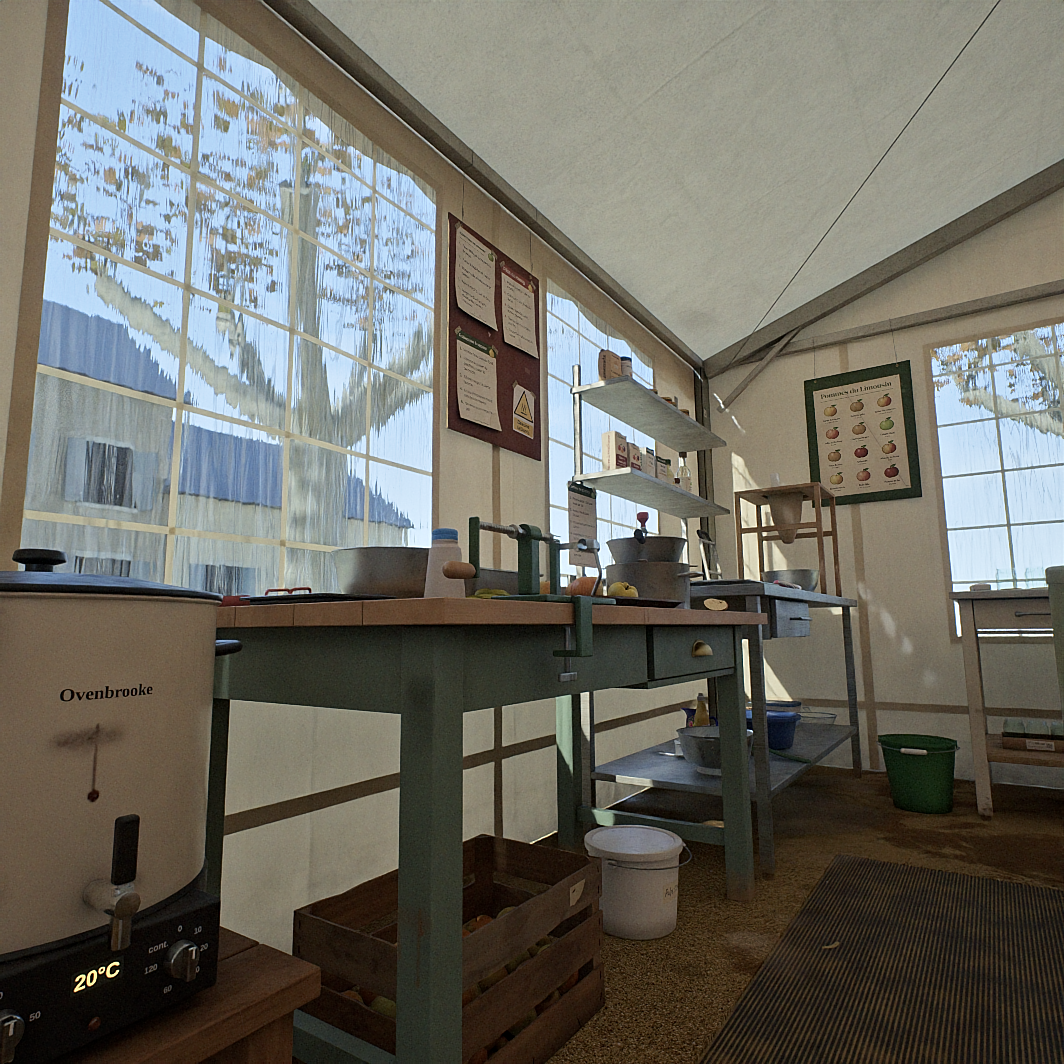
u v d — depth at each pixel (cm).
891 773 272.9
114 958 59.6
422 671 87.6
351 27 182.6
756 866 206.8
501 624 94.3
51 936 57.2
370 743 177.3
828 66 233.3
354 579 137.0
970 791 297.4
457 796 88.1
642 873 159.1
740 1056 115.8
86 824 59.9
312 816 160.3
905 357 354.2
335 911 117.2
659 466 278.4
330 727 166.8
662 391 365.9
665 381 370.6
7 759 56.7
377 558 135.2
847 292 364.7
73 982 56.9
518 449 241.6
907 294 357.2
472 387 222.1
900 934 160.6
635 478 242.1
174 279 143.0
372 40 187.1
